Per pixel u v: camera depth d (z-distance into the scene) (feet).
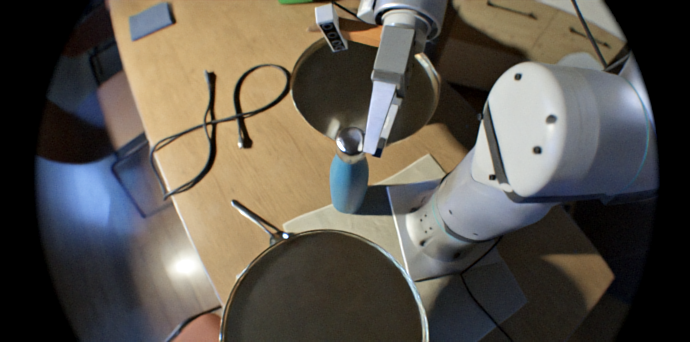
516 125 0.717
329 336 1.240
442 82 2.394
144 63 2.437
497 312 1.696
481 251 1.815
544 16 3.420
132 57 2.471
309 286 1.321
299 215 1.920
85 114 3.327
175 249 4.084
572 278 1.780
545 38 3.716
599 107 0.576
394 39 1.065
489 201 0.994
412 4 1.057
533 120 0.645
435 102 1.750
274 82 2.352
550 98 0.595
